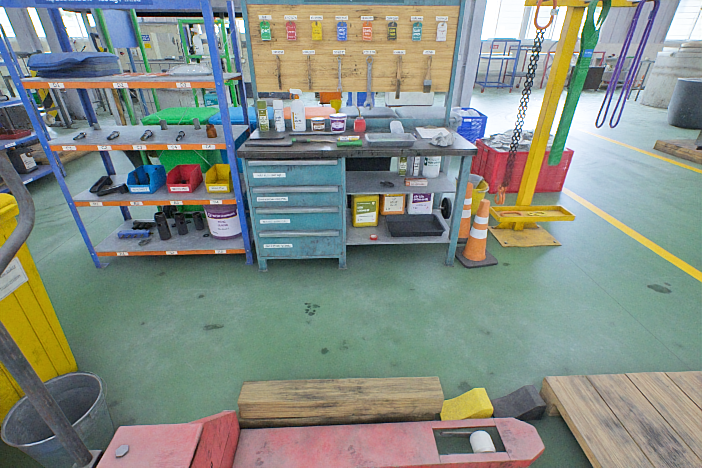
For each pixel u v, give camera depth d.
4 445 1.352
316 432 1.315
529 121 7.046
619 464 1.168
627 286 2.252
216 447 1.065
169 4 1.686
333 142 2.106
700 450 1.209
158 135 2.167
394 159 4.706
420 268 2.425
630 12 11.738
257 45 2.202
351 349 1.782
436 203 2.754
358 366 1.688
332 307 2.064
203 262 2.484
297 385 1.364
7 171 0.700
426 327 1.921
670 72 8.255
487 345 1.808
